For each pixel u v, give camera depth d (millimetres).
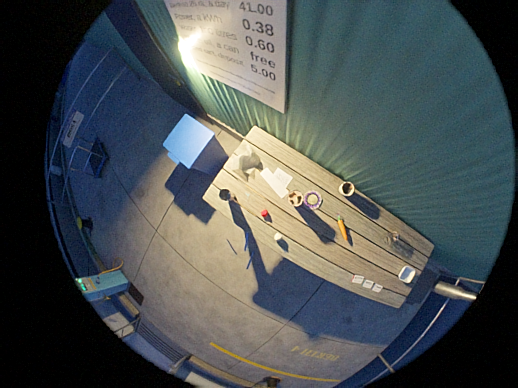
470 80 162
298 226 1048
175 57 931
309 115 738
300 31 368
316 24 326
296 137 1038
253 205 1082
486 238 365
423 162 496
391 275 933
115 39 1141
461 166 347
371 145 624
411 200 770
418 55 226
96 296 728
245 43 476
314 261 990
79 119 1428
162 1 398
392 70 320
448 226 635
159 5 415
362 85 414
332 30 318
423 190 617
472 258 618
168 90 1847
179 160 1325
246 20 374
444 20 110
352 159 825
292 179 1120
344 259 987
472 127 226
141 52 1047
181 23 485
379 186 870
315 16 307
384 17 211
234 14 365
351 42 313
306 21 332
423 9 130
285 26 344
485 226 355
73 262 1058
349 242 1014
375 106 454
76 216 1602
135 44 923
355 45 317
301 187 1107
